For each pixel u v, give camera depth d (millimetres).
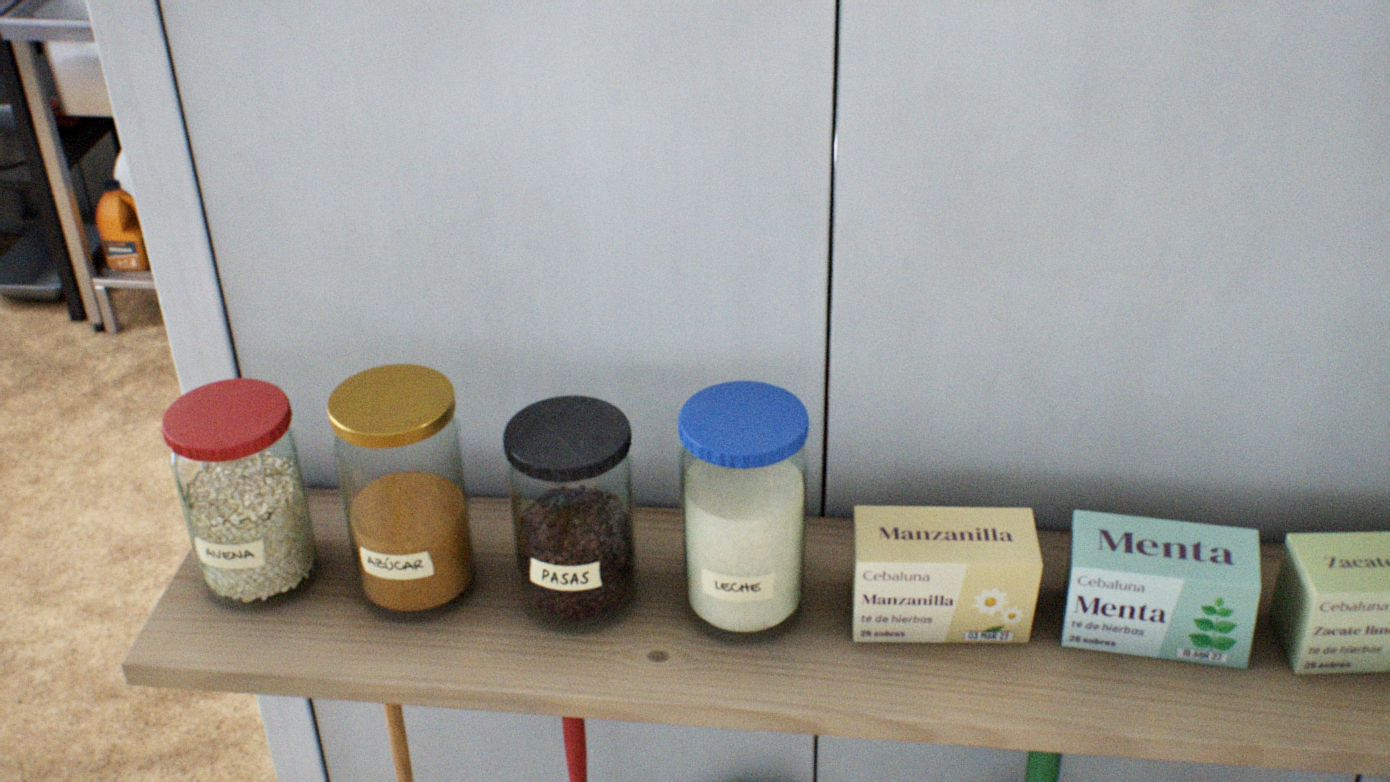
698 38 1064
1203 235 1102
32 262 4681
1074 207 1102
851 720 1091
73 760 3093
